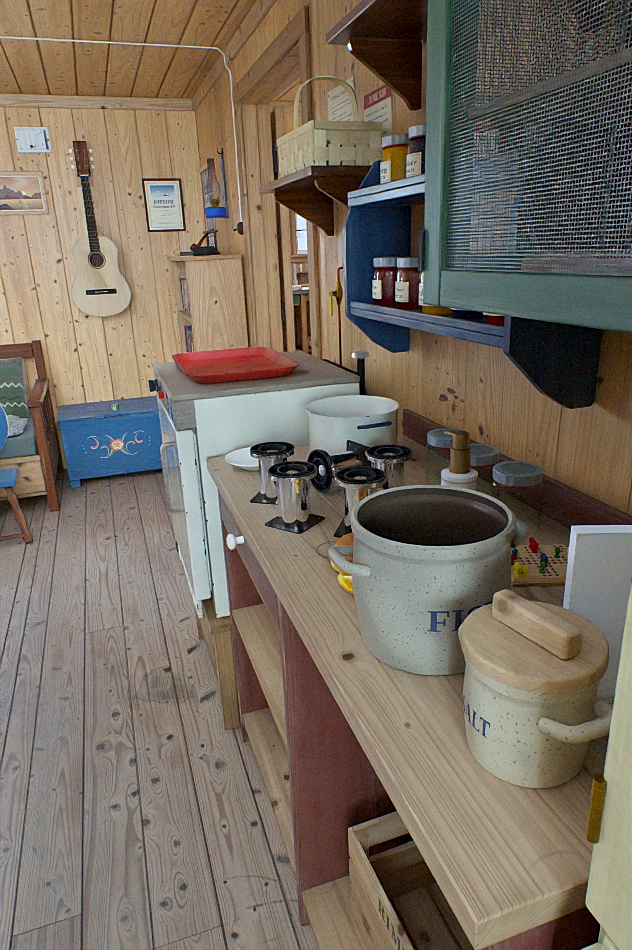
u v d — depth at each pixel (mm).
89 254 3857
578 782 600
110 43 2813
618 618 674
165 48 2907
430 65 757
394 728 676
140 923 1367
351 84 1742
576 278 580
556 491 1135
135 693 2084
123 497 3770
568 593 674
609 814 406
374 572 737
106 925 1366
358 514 802
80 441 3881
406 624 727
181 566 2913
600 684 703
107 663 2243
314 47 1965
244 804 1650
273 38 2319
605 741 647
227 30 2704
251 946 1313
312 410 1537
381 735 667
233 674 1854
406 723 682
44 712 2013
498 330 985
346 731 1221
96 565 2956
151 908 1397
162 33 2707
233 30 2707
